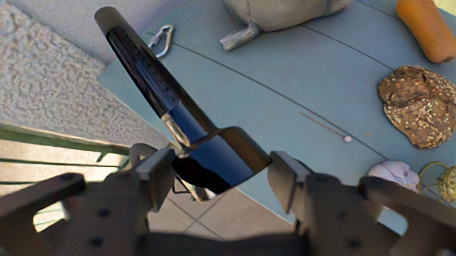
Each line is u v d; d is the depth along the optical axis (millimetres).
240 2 185
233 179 76
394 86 175
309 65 220
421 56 193
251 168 79
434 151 165
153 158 83
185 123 94
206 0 284
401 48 201
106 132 468
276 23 202
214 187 77
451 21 191
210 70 243
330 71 214
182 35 270
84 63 296
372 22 219
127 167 816
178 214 723
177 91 101
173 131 97
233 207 693
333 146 193
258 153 86
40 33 198
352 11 229
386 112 182
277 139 207
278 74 225
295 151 200
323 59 219
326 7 201
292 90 217
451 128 145
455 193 111
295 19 196
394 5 219
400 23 210
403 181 140
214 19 267
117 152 627
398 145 177
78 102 342
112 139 505
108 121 449
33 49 205
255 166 80
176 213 725
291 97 215
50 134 385
